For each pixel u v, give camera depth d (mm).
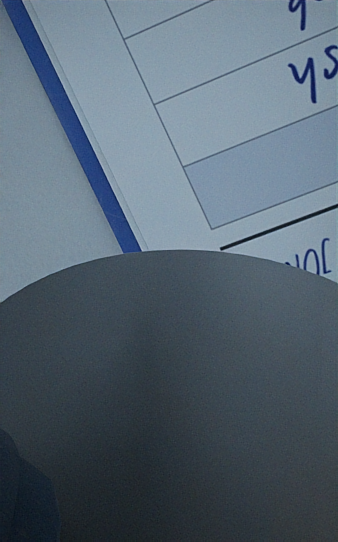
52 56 316
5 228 339
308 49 301
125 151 319
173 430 90
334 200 311
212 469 88
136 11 308
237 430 90
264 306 98
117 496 87
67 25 313
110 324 98
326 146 308
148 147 318
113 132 319
